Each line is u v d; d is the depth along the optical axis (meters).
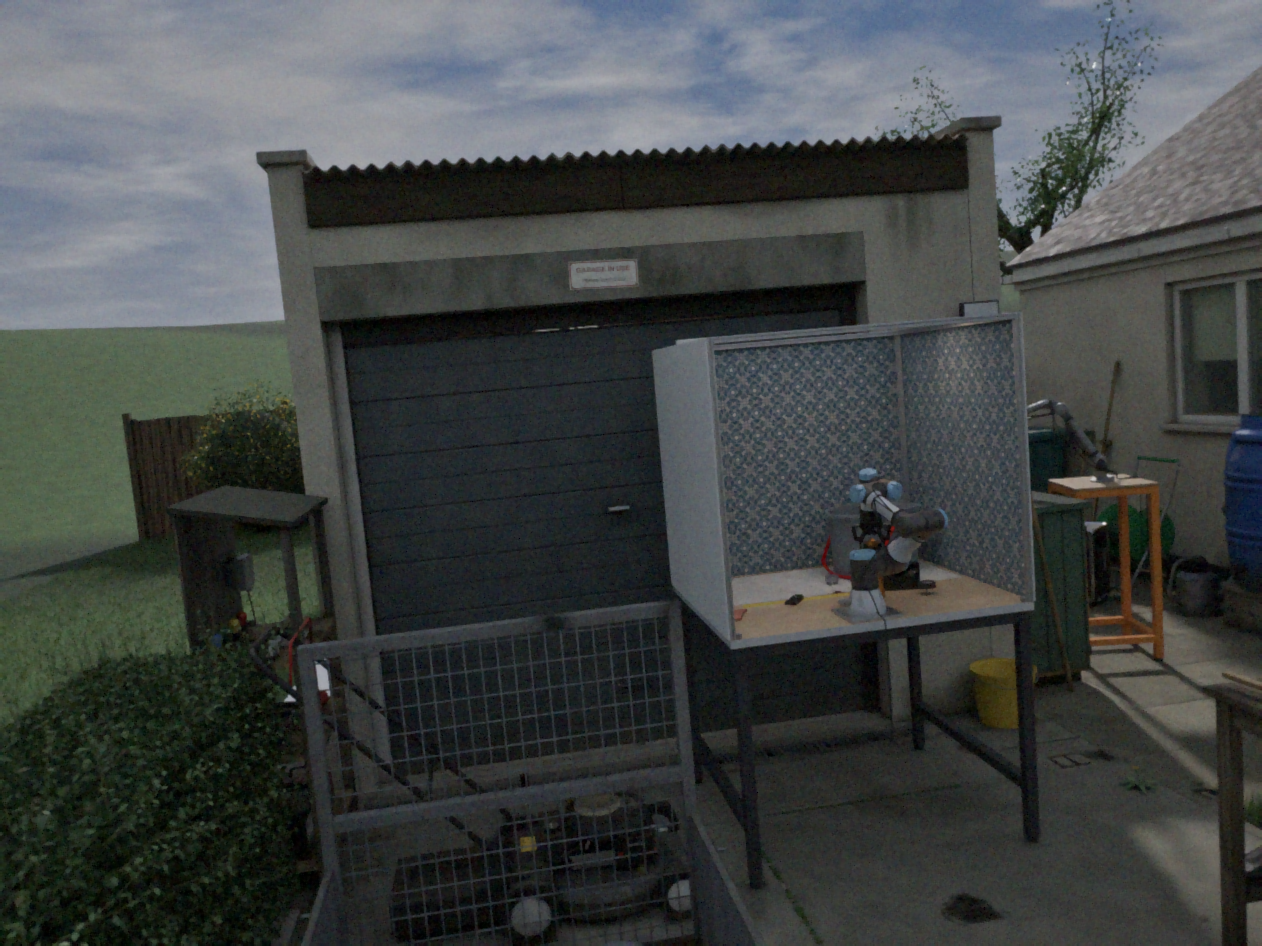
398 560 4.296
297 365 3.997
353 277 4.003
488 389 4.295
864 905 3.040
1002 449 3.344
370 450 4.237
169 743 2.318
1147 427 6.893
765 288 4.298
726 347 3.945
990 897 3.023
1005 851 3.291
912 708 4.192
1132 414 7.037
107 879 1.823
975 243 4.415
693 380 3.211
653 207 4.172
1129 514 6.814
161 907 2.118
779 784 3.974
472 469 4.314
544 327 4.286
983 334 3.391
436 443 4.279
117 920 1.740
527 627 2.134
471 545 4.341
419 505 4.290
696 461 3.292
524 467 4.349
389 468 4.257
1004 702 4.322
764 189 4.218
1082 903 2.948
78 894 1.734
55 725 2.558
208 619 3.485
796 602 3.477
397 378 4.230
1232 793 2.539
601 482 4.410
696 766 4.040
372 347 4.202
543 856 3.118
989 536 3.491
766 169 4.212
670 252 4.200
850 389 4.058
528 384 4.321
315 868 3.408
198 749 2.405
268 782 2.900
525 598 4.400
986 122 4.343
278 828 3.134
